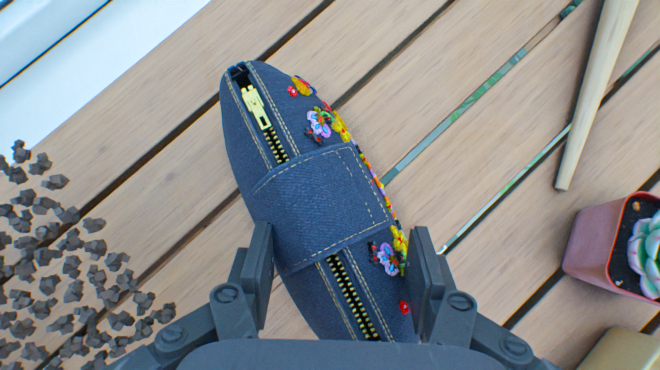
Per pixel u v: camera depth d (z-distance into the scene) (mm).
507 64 769
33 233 287
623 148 294
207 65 304
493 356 142
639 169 292
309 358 121
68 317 215
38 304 211
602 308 279
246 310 147
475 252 284
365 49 305
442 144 295
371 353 124
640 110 298
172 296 280
